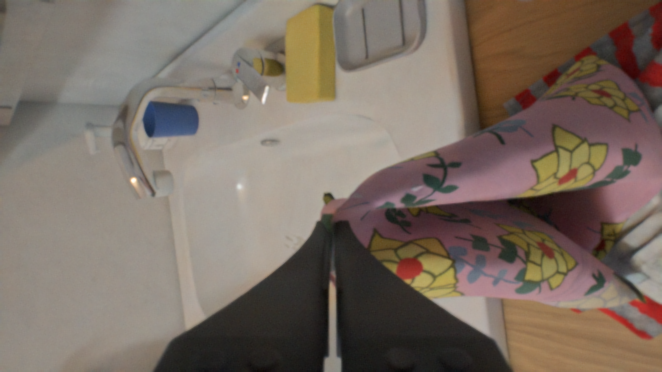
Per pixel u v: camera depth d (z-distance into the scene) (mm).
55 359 748
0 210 710
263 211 893
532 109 205
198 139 769
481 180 155
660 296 262
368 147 642
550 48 344
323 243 109
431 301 75
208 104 725
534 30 352
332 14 466
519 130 177
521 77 364
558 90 258
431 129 393
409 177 143
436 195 148
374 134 608
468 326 67
